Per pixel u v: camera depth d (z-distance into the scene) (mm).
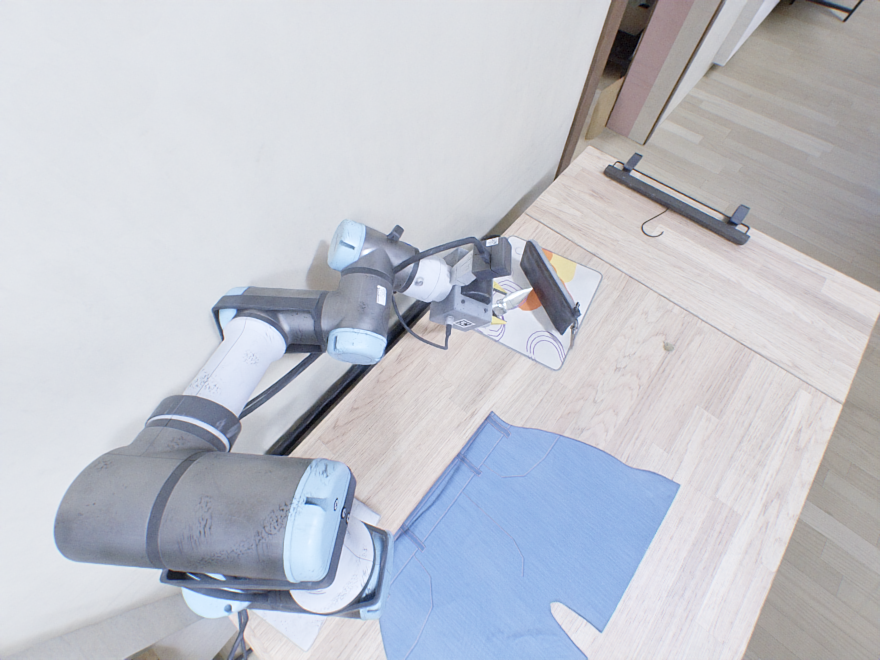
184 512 226
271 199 420
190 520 224
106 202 300
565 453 644
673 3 1685
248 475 241
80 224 295
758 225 1956
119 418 436
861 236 1914
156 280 371
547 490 619
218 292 439
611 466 634
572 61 813
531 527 596
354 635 545
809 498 1400
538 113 835
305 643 529
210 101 315
